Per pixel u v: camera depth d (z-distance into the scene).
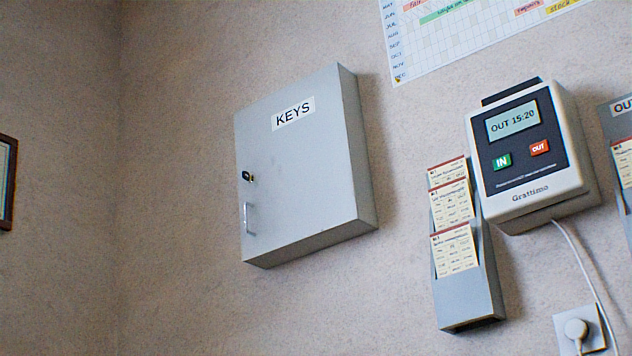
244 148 1.885
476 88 1.658
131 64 2.415
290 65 2.002
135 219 2.173
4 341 1.781
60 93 2.198
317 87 1.809
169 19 2.372
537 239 1.475
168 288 2.013
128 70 2.414
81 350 1.960
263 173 1.824
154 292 2.039
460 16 1.737
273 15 2.100
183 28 2.315
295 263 1.797
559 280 1.425
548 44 1.587
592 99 1.494
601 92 1.487
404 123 1.740
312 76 1.829
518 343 1.433
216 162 2.050
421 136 1.703
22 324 1.840
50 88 2.172
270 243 1.747
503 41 1.653
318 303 1.726
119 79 2.424
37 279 1.923
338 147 1.718
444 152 1.657
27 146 2.037
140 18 2.467
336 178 1.695
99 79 2.351
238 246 1.915
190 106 2.182
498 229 1.530
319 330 1.702
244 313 1.839
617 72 1.479
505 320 1.463
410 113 1.739
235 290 1.877
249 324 1.820
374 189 1.732
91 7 2.424
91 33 2.386
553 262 1.442
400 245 1.650
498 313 1.436
